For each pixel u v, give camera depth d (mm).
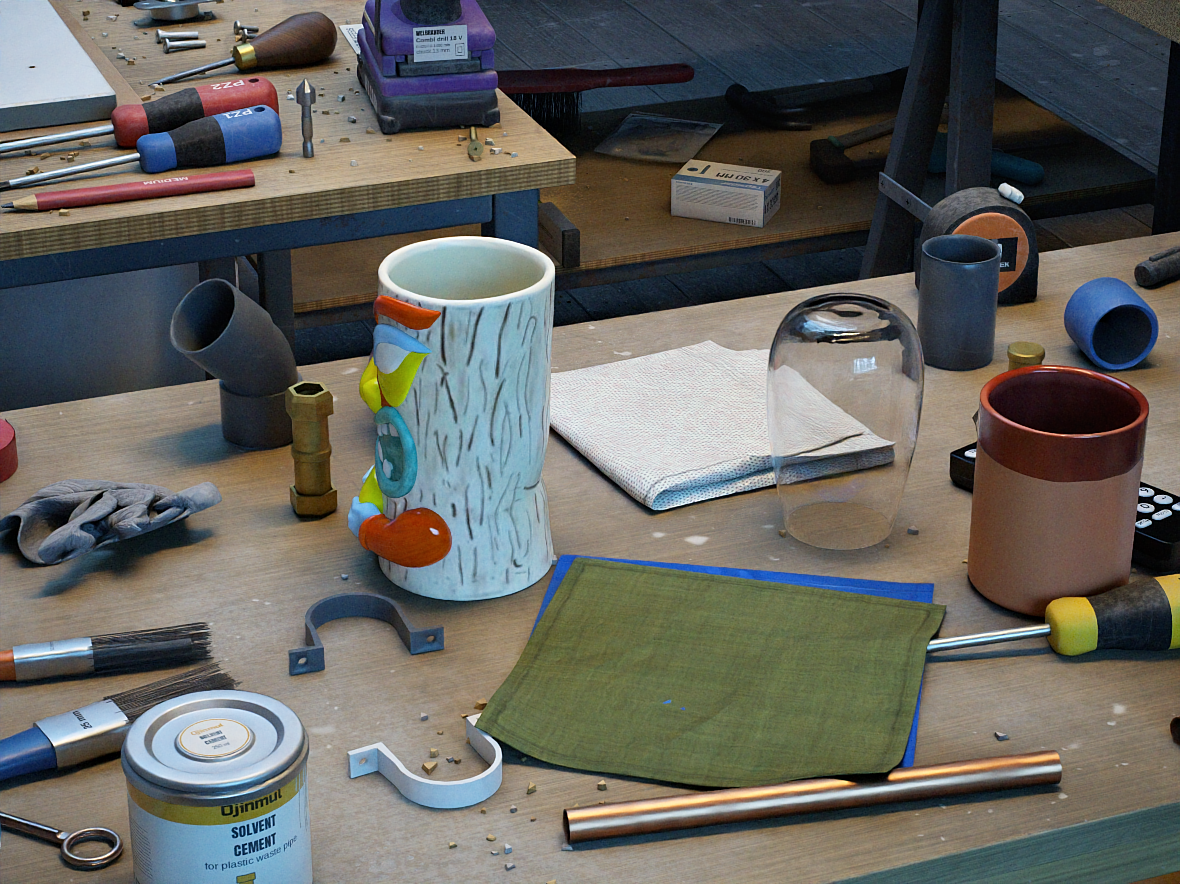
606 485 1450
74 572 1361
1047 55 4449
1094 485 1285
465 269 1346
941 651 1294
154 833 1070
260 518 1414
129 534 1347
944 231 1644
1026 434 1279
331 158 1673
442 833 1154
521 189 1674
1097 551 1303
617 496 1438
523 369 1294
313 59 1832
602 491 1443
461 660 1284
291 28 1821
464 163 1666
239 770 1060
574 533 1400
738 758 1203
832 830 1158
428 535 1313
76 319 2600
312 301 2849
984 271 1560
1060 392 1345
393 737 1223
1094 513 1292
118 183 1633
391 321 1290
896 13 4655
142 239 1595
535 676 1265
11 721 1234
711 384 1544
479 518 1319
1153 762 1207
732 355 1583
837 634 1297
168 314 2633
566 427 1490
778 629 1306
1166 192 3173
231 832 1063
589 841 1148
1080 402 1344
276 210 1619
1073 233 3736
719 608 1325
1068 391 1344
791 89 3477
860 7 4686
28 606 1329
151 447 1489
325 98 1776
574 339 1624
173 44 1861
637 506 1428
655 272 2995
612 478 1446
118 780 1190
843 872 1130
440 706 1247
